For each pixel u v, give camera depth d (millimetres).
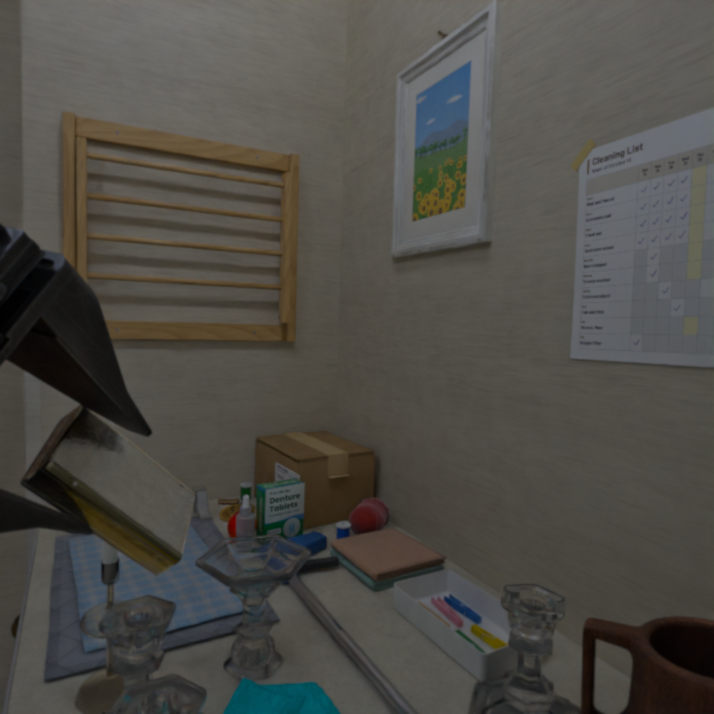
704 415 590
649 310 644
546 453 788
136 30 1140
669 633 480
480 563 919
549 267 782
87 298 179
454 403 980
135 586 836
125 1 1126
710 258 582
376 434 1235
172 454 1238
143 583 846
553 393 776
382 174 1206
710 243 582
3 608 1277
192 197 1217
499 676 660
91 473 205
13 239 159
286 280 1283
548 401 785
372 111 1245
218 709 593
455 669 675
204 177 1226
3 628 1281
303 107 1322
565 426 757
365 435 1283
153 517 221
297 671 662
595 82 711
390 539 1000
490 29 863
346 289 1369
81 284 176
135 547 214
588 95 721
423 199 1052
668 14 623
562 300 761
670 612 624
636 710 440
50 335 172
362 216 1291
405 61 1120
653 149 639
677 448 616
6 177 1218
